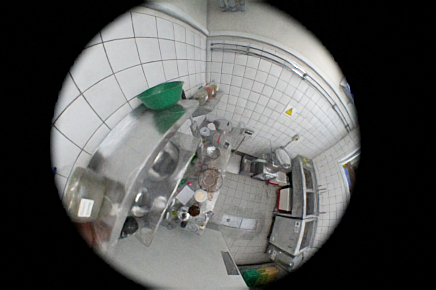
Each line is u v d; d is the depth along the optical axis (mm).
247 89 799
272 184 1520
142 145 190
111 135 189
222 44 413
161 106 250
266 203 1257
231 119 1319
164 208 318
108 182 108
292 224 420
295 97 498
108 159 151
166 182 412
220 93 892
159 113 287
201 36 328
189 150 548
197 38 319
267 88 652
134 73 180
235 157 1954
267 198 1327
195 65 548
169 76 381
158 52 203
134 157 166
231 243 788
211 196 780
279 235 478
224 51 498
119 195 99
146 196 341
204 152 860
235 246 724
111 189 101
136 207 260
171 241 351
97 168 121
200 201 732
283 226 559
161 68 292
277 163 977
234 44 374
